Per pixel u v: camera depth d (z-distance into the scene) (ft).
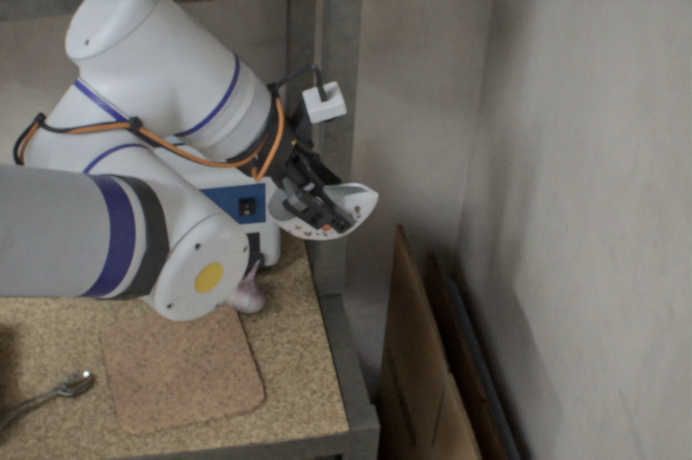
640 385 3.570
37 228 2.248
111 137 2.888
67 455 3.709
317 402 3.972
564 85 4.012
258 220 4.259
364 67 4.877
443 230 5.746
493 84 4.881
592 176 3.839
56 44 4.439
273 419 3.900
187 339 4.160
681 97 3.073
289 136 3.303
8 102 4.590
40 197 2.278
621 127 3.536
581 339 4.101
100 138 2.879
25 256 2.233
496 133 4.919
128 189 2.553
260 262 4.345
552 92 4.147
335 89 3.314
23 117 4.667
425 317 4.952
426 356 5.010
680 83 3.067
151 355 4.086
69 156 2.858
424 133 5.233
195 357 4.092
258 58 4.723
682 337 3.221
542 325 4.546
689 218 3.108
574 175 4.015
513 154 4.709
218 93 3.036
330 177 3.699
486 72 4.965
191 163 4.118
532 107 4.397
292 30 4.444
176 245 2.595
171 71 2.922
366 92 4.983
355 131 5.137
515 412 5.033
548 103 4.206
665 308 3.329
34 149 2.931
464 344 5.122
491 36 4.826
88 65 2.866
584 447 4.150
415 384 5.299
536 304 4.600
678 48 3.050
